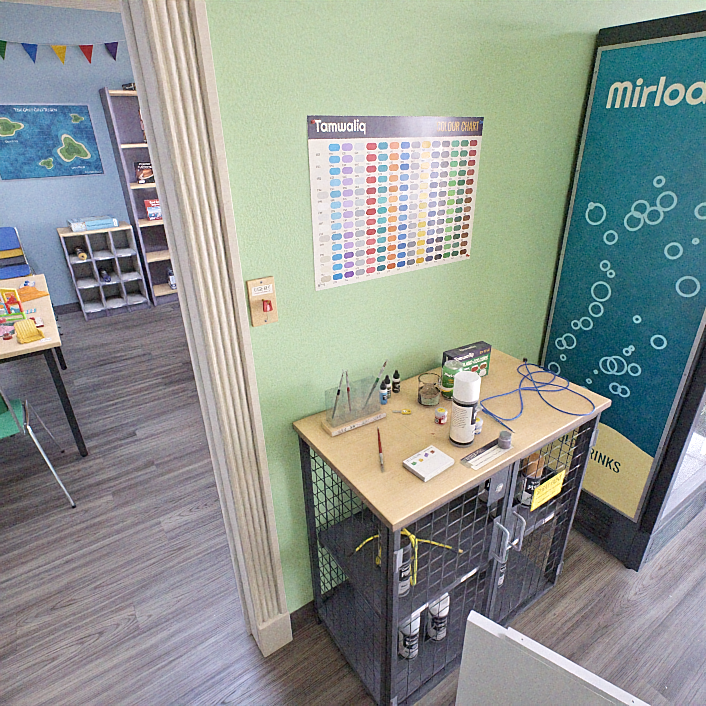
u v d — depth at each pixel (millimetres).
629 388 1691
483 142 1381
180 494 2381
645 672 1567
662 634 1682
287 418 1341
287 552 1551
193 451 2698
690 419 1547
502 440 1196
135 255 4687
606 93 1491
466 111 1304
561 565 1733
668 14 1657
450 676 1569
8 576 1961
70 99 4204
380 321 1409
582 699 978
